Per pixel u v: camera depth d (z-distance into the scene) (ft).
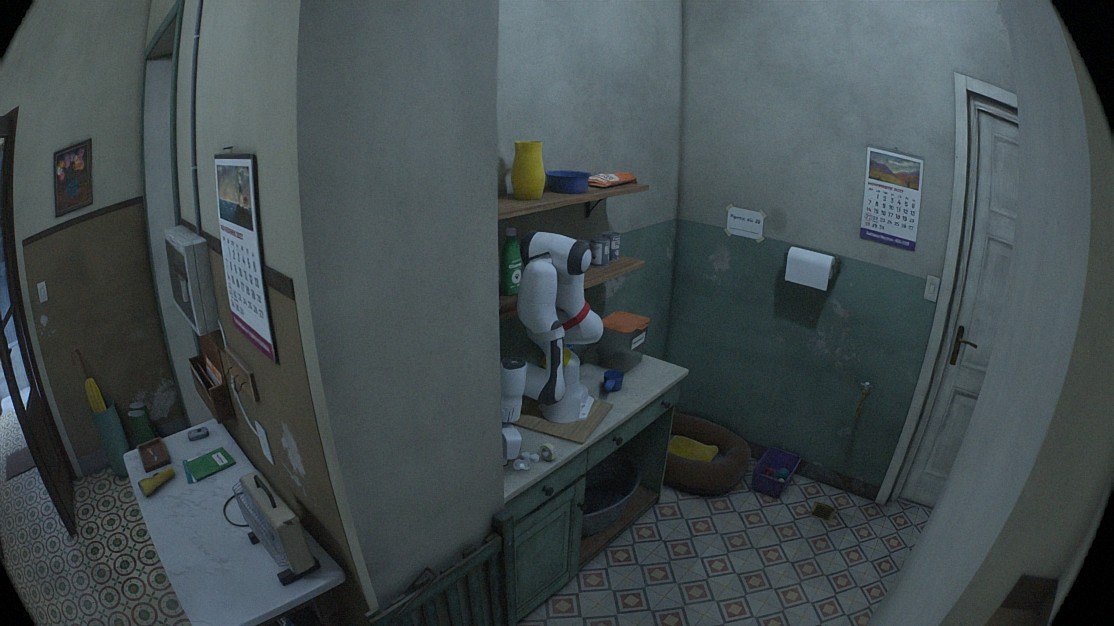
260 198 3.157
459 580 4.595
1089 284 0.598
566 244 5.344
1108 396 0.538
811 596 6.378
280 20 2.528
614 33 7.138
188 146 4.461
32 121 5.105
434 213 3.471
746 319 9.261
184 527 4.070
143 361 8.658
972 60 5.113
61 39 4.922
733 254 9.116
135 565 5.945
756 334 9.197
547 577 6.472
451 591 4.383
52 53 4.864
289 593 3.636
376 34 2.767
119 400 8.269
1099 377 0.580
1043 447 0.752
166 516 4.140
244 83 3.048
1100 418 0.567
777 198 8.299
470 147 3.544
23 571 3.809
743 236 8.899
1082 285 0.633
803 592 6.488
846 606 6.021
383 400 3.520
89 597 4.705
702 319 9.866
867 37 6.331
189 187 4.652
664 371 7.769
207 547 3.908
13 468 6.467
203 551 3.846
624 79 7.570
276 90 2.696
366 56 2.771
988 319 6.368
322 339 3.066
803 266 7.882
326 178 2.827
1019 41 1.094
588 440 6.197
